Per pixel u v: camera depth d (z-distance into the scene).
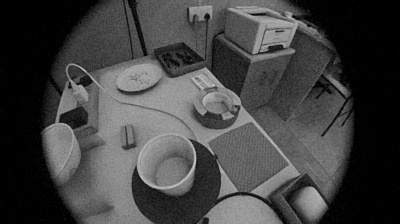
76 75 0.820
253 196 0.247
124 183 0.267
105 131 0.344
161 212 0.203
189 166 0.239
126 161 0.296
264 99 1.246
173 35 0.930
